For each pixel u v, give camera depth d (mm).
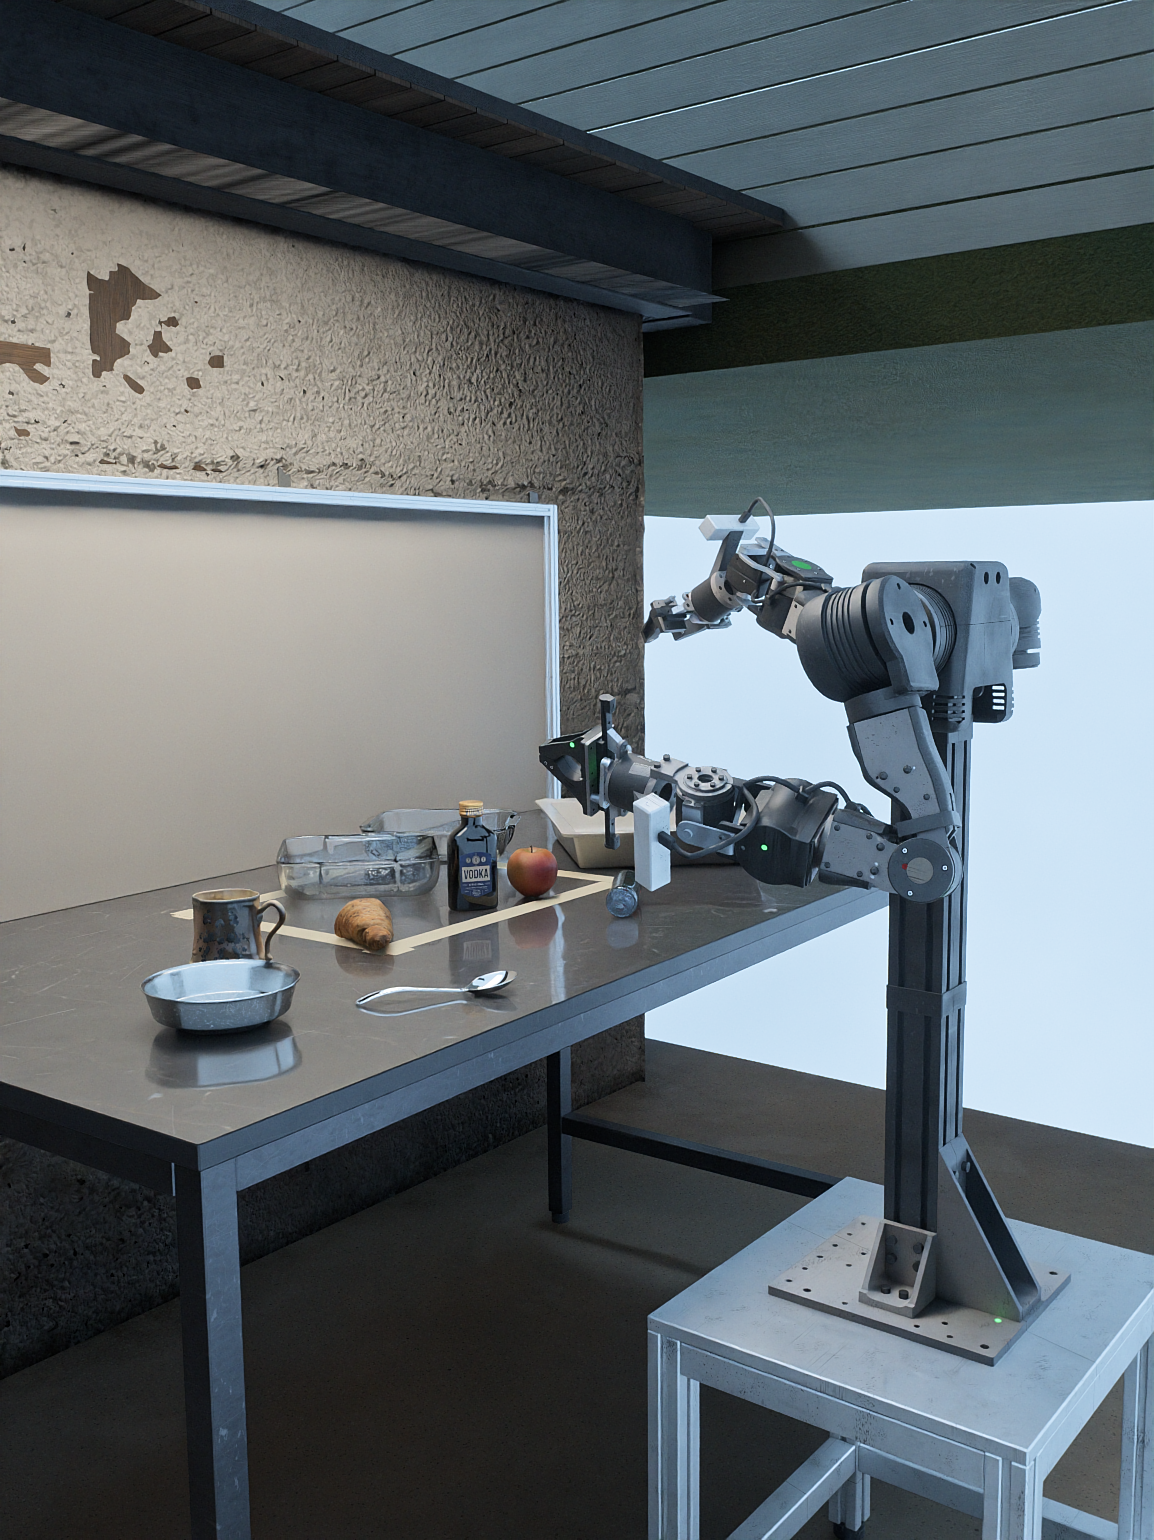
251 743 2164
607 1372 2296
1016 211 3094
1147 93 2912
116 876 1985
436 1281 2602
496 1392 2242
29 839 1873
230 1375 1159
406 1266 2660
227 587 2108
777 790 1395
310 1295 2555
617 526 3415
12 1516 1953
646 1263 2663
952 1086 1527
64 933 1787
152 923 1836
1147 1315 1556
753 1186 2998
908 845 1301
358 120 2548
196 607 2065
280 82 2408
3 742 1834
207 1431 1153
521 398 3106
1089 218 3005
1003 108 3088
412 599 2428
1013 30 3058
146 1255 2490
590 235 3080
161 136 2236
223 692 2115
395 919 1845
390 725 2405
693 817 1376
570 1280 2600
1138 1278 1587
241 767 2152
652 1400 1525
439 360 2902
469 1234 2789
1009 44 3066
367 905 1723
